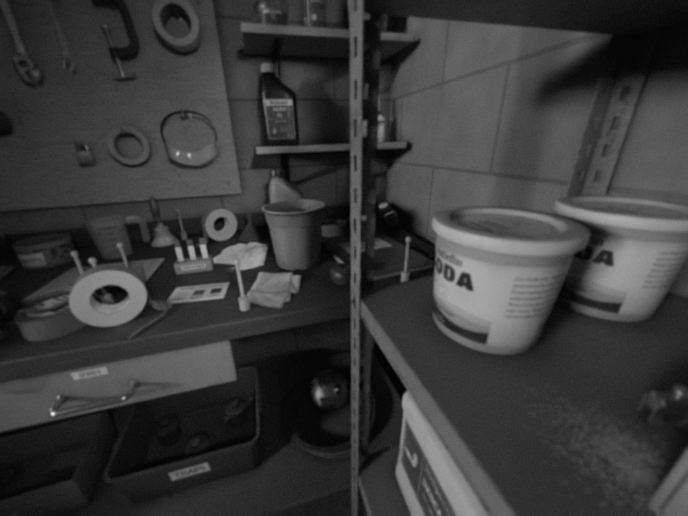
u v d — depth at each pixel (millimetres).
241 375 1127
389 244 827
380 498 501
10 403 486
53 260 782
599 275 312
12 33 700
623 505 163
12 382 473
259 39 766
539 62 513
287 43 804
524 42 535
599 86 401
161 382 550
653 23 337
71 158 853
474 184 705
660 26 348
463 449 200
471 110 684
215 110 907
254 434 1024
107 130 852
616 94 407
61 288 656
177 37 760
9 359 439
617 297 310
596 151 440
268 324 536
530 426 210
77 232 929
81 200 899
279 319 538
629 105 394
